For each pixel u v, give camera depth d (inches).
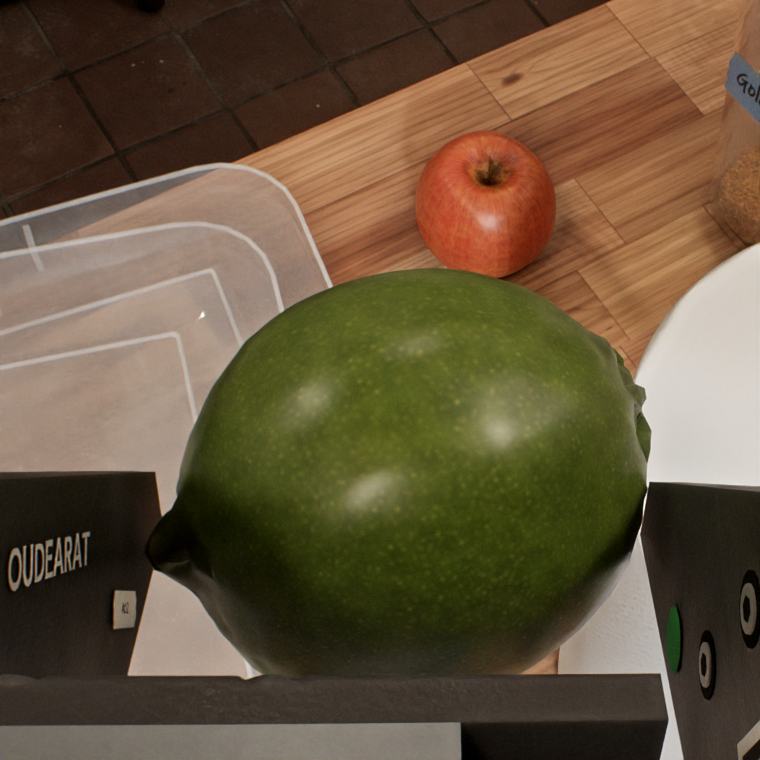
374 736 3.10
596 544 6.88
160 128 66.81
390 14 72.37
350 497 6.16
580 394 6.71
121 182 65.05
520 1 74.14
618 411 6.94
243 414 6.40
